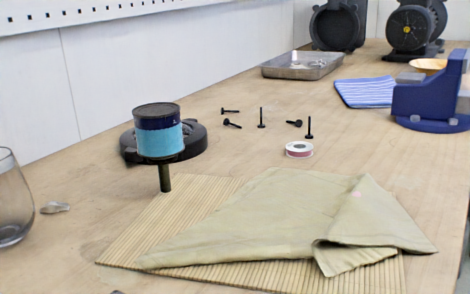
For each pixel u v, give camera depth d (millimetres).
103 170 782
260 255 501
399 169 729
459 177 692
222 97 1204
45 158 848
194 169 768
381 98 1083
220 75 1399
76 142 932
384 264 493
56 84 865
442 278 473
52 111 867
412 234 543
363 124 944
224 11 1359
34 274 513
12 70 780
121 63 1010
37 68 823
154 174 756
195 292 471
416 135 869
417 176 702
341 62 1508
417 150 799
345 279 472
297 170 738
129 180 738
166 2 1078
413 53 1521
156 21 1093
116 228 599
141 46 1060
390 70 1414
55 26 815
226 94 1231
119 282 492
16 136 807
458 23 1928
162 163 644
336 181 682
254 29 1550
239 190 672
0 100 769
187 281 488
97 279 499
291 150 791
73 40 884
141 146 630
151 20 1076
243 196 653
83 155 854
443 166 731
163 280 492
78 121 928
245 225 574
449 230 557
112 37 974
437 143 826
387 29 1421
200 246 525
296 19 1865
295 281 473
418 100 899
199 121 1017
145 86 1095
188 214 616
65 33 865
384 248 501
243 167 766
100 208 653
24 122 817
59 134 890
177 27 1169
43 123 853
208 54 1319
